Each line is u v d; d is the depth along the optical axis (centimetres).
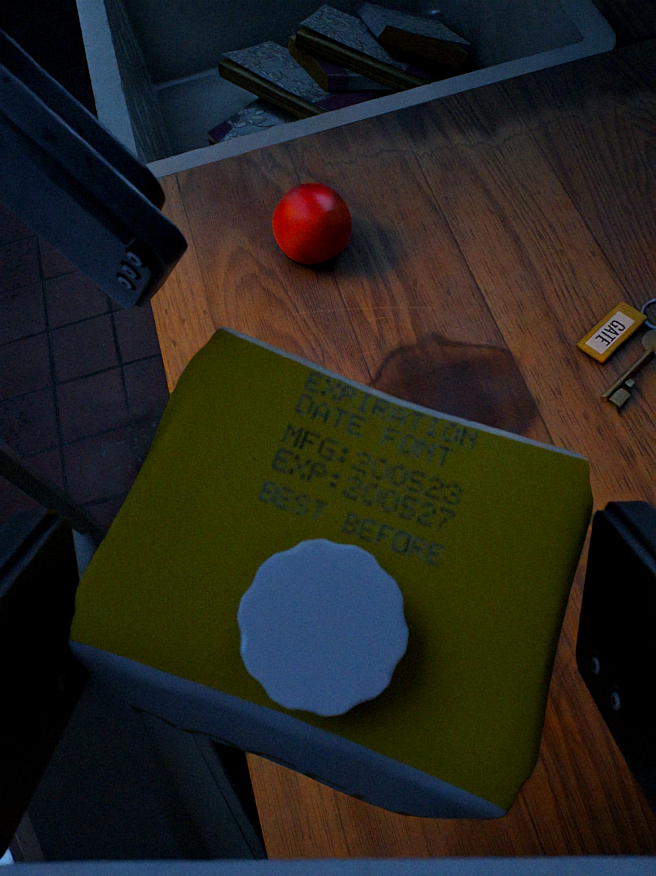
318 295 50.4
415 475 10.4
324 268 51.4
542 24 67.5
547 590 9.8
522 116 56.0
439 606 9.6
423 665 9.4
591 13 62.3
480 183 53.4
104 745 93.5
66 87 203.2
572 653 38.3
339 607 8.6
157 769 97.0
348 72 84.0
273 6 92.8
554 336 47.0
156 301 51.7
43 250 176.6
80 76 204.6
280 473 10.2
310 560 8.7
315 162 56.1
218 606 9.5
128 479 146.3
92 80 65.3
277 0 92.3
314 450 10.4
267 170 56.3
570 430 44.0
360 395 10.9
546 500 10.3
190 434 10.2
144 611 9.3
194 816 97.8
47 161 9.5
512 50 75.2
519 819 35.2
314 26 82.8
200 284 52.0
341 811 36.2
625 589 9.6
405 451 10.6
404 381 46.6
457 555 9.9
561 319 47.5
